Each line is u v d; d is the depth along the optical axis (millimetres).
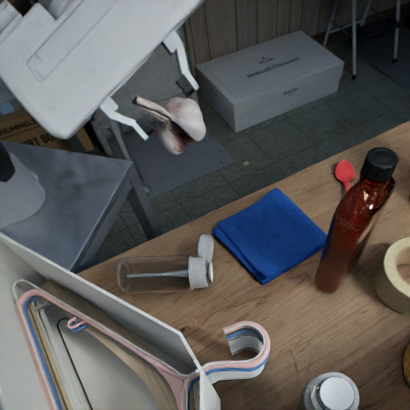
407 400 426
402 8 2561
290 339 464
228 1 1895
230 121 2014
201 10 1858
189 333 470
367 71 2311
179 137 345
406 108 2124
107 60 287
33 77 279
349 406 296
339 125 2053
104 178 814
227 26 1995
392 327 472
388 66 2337
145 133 335
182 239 544
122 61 291
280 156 1931
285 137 2006
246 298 494
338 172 602
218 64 2043
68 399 371
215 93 1989
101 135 1810
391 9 2515
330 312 483
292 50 2109
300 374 442
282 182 601
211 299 494
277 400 427
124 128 2004
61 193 792
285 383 437
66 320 475
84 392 423
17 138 1458
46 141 1529
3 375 300
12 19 269
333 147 1963
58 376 379
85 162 840
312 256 528
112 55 287
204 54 2050
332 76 2081
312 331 470
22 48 268
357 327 472
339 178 596
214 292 499
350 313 482
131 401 424
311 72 1999
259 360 358
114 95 1704
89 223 750
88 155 851
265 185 1828
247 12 1994
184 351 370
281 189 593
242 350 458
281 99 2010
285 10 2104
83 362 447
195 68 2056
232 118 1971
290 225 539
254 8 1998
